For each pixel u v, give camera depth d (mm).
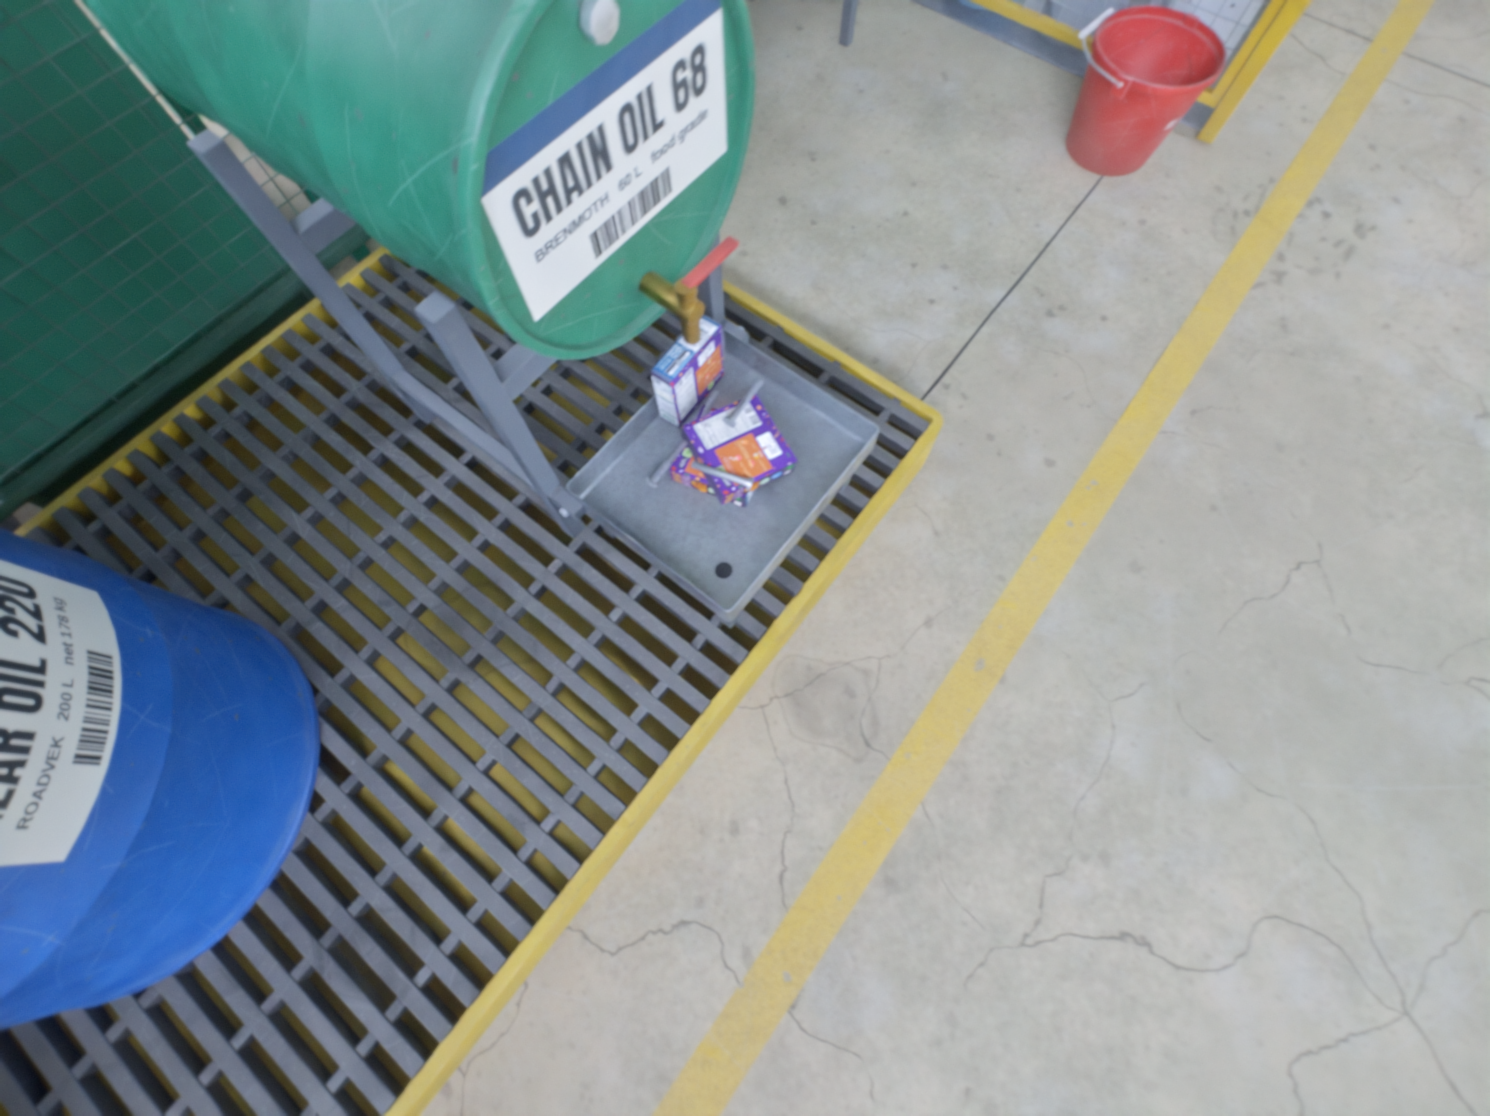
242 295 1428
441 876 1101
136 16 649
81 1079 894
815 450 1094
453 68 482
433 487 1212
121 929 767
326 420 1277
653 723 1190
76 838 673
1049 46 1893
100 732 692
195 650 868
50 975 720
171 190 1224
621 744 1057
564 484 1213
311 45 528
